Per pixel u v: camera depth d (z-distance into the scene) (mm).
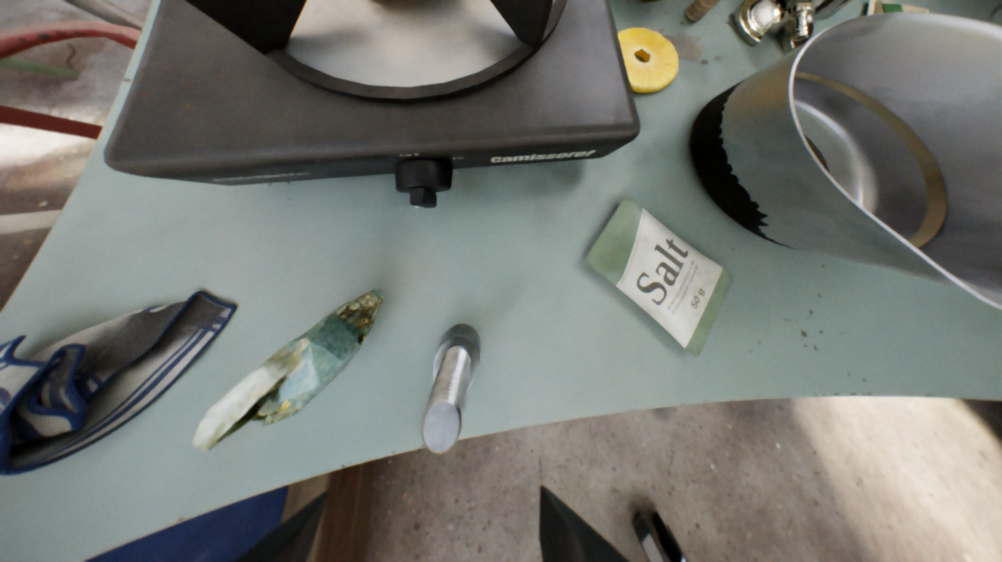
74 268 176
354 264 184
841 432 826
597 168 218
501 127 143
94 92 965
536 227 200
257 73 142
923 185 201
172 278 176
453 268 188
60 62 988
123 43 400
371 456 157
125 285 175
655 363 180
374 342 172
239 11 121
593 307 187
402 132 138
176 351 165
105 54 1008
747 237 210
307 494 492
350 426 160
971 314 206
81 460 154
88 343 162
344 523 596
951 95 190
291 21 138
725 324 190
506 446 748
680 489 756
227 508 455
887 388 188
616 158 222
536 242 197
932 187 197
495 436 752
